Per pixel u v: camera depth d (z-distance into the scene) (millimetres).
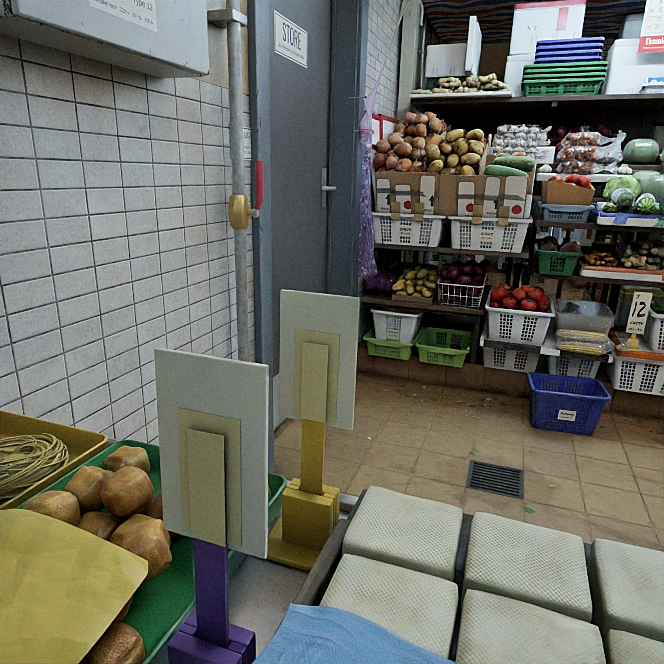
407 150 2428
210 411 237
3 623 277
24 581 295
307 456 387
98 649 279
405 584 282
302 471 392
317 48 2137
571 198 2237
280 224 2009
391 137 2542
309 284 2381
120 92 1011
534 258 2798
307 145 2162
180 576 368
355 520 335
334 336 359
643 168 2542
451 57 2947
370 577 286
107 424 1091
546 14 2804
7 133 802
